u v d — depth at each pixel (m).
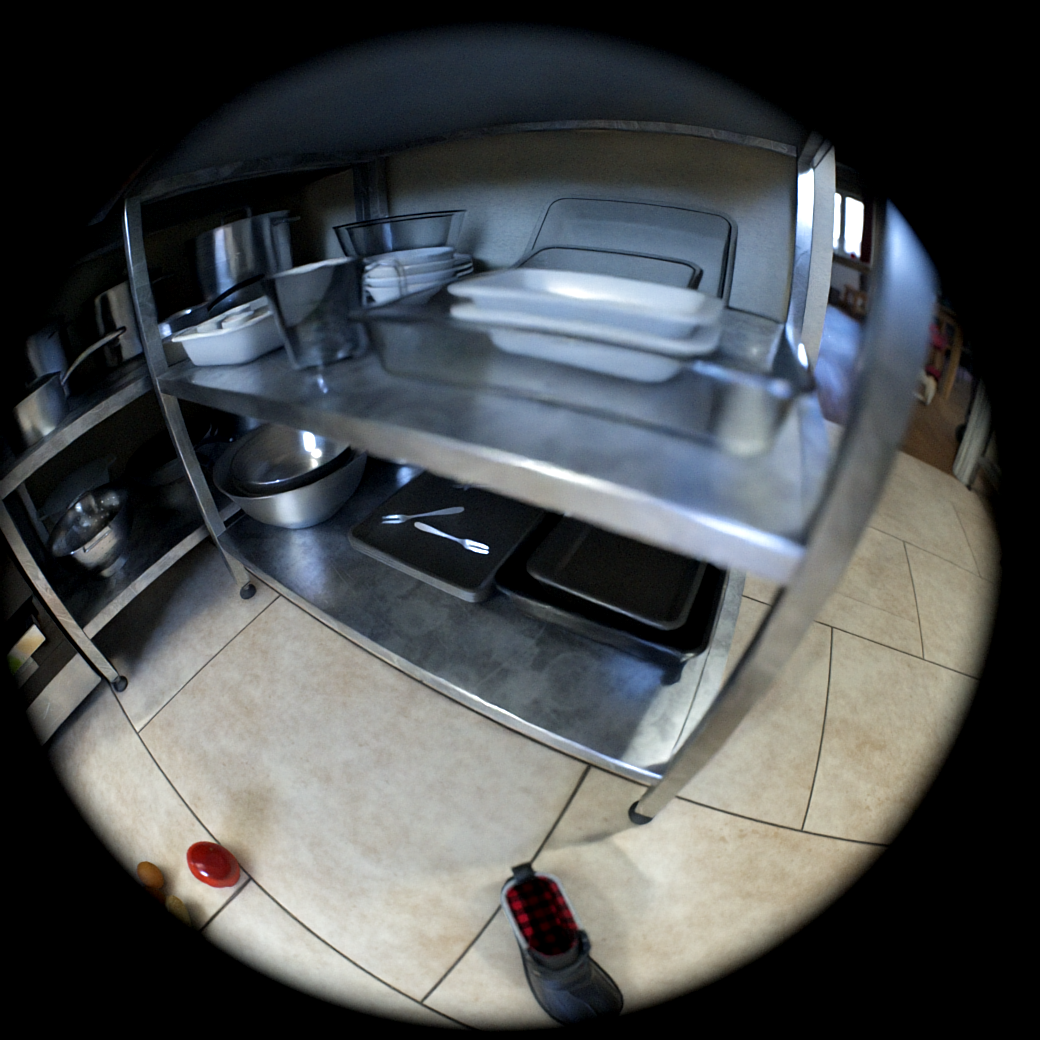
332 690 0.733
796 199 0.453
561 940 0.384
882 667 0.659
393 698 0.725
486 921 0.428
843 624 0.766
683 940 0.366
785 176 0.458
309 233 1.033
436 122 0.554
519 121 0.575
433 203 0.827
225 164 0.485
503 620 0.627
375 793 0.587
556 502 0.294
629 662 0.561
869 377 0.147
